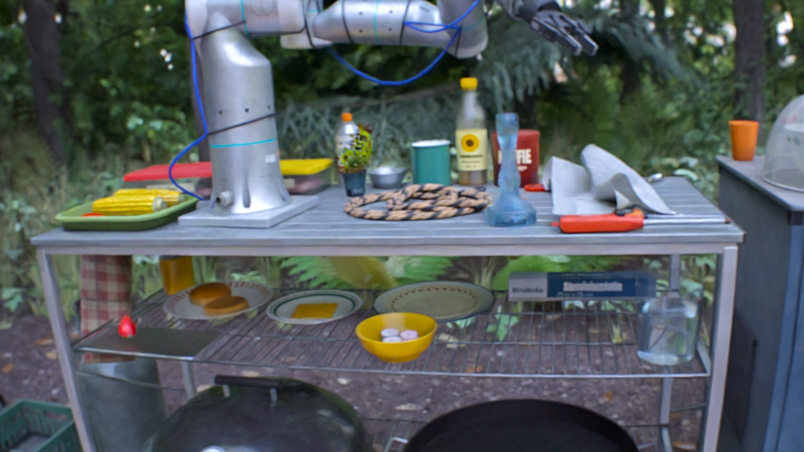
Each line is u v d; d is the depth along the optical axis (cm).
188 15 108.9
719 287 93.0
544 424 149.7
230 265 339.9
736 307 133.4
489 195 120.7
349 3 147.5
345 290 152.7
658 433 145.6
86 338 138.7
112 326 136.9
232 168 114.9
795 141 104.8
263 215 113.5
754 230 120.2
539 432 146.4
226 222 113.8
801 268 98.8
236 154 114.2
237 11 109.0
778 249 105.1
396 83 153.2
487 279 312.4
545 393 212.8
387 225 107.9
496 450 140.8
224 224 114.0
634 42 387.3
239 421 132.7
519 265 261.6
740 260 130.8
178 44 539.2
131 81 690.7
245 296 150.5
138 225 115.3
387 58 697.5
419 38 145.1
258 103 114.1
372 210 120.0
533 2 125.8
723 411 140.7
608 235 93.5
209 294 145.6
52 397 223.2
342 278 293.9
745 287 126.8
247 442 126.9
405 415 205.7
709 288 277.2
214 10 108.6
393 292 143.6
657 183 128.8
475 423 152.9
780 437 105.8
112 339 128.3
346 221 112.6
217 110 113.1
